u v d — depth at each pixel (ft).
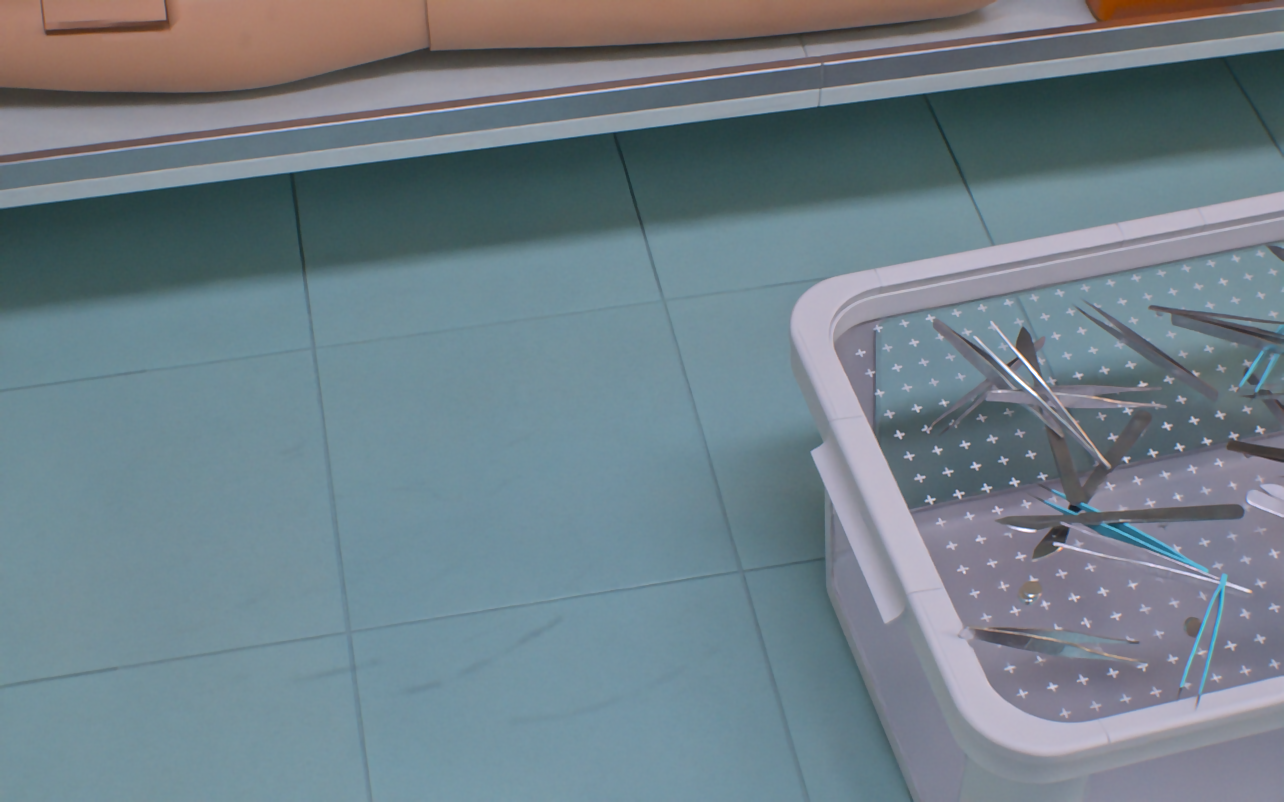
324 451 5.382
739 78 5.185
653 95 5.171
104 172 5.011
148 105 5.210
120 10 4.964
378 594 5.063
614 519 5.226
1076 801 3.986
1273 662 4.004
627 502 5.264
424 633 4.984
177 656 4.936
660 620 5.013
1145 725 3.770
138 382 5.538
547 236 5.931
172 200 6.027
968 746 3.844
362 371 5.570
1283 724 3.901
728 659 4.937
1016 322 4.626
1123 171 6.133
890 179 6.104
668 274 5.828
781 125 6.269
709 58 5.348
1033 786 3.941
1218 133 6.253
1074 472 4.285
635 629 4.995
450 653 4.945
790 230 5.953
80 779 4.706
